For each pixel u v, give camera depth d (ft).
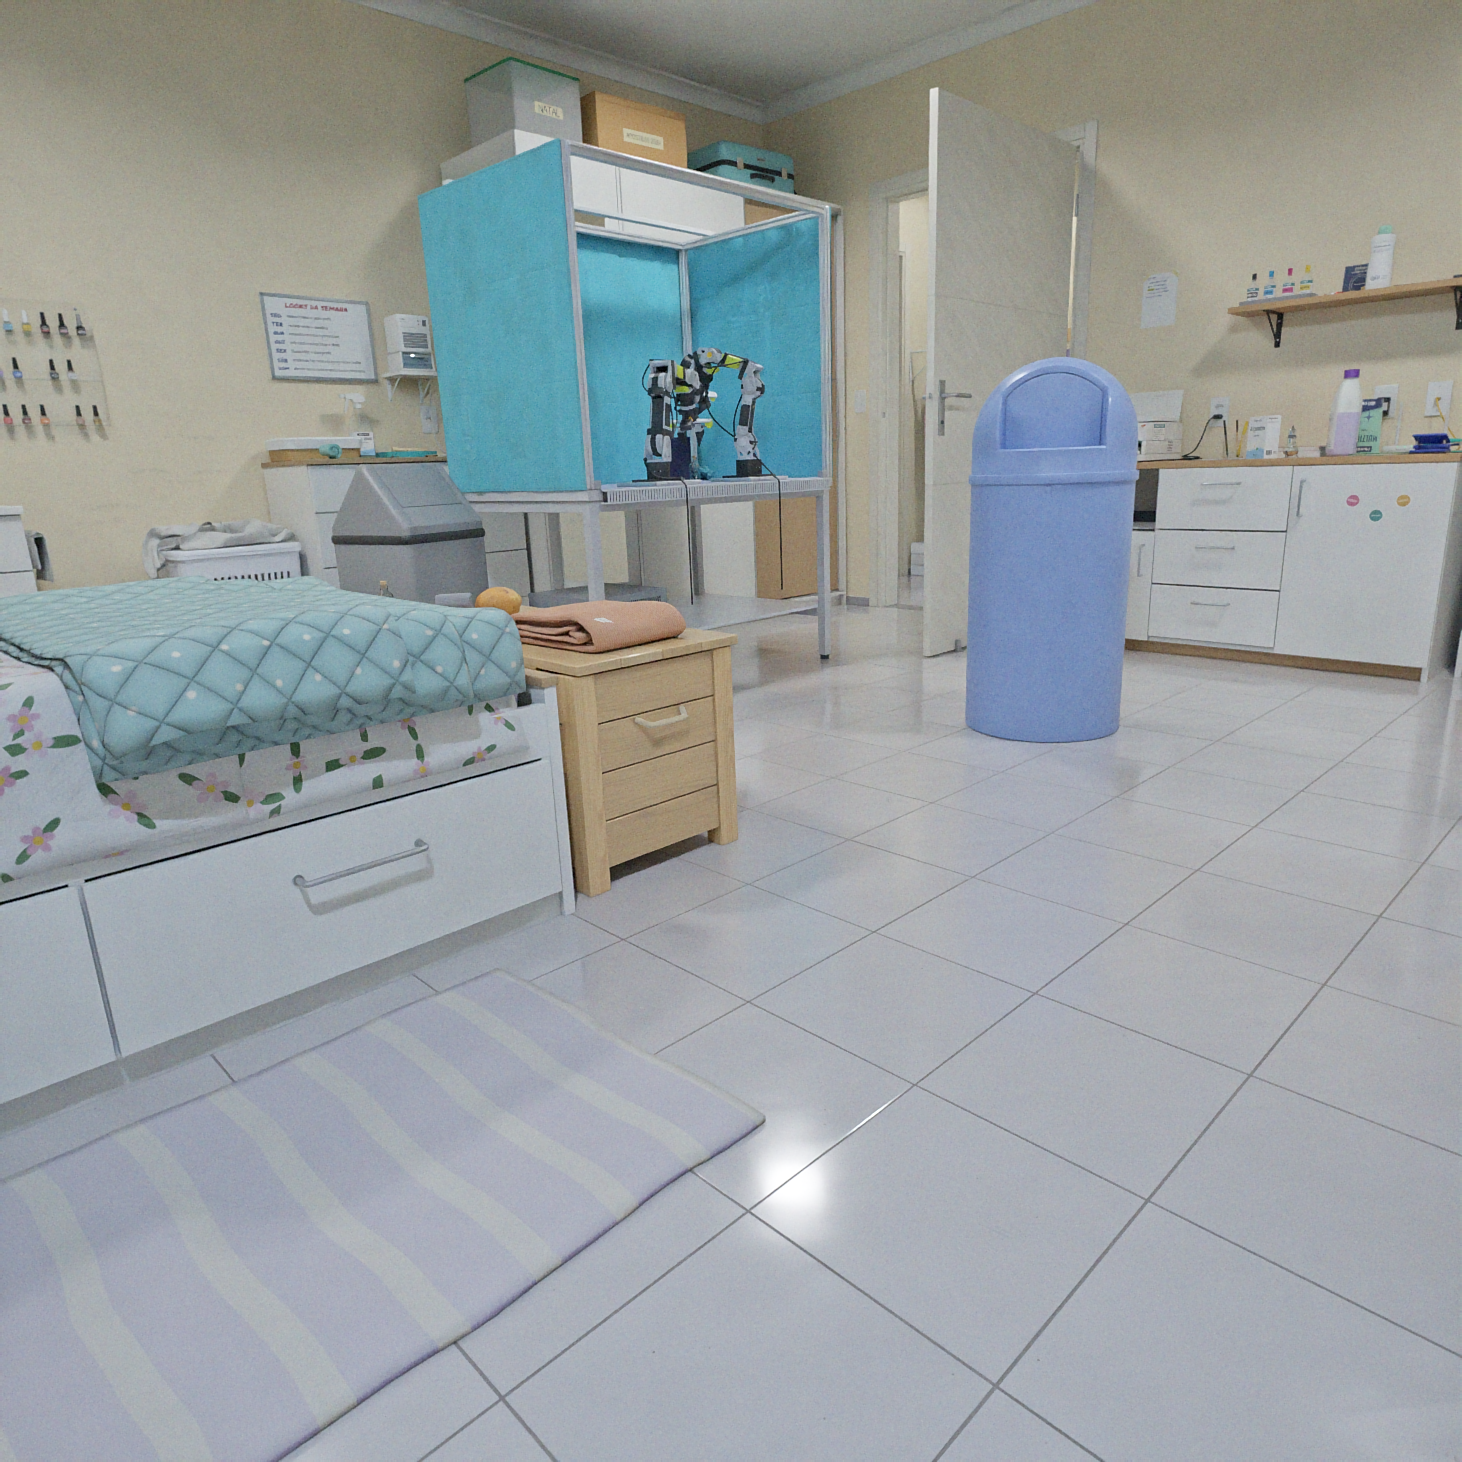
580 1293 3.266
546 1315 3.185
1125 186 13.748
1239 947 5.372
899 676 12.397
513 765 5.975
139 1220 3.635
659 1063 4.454
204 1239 3.532
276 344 12.775
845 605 18.686
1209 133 12.878
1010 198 13.085
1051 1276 3.266
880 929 5.727
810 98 17.035
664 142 14.571
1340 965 5.154
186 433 12.252
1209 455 13.707
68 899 4.098
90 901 4.156
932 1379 2.916
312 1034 4.852
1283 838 6.842
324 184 12.902
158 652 4.130
